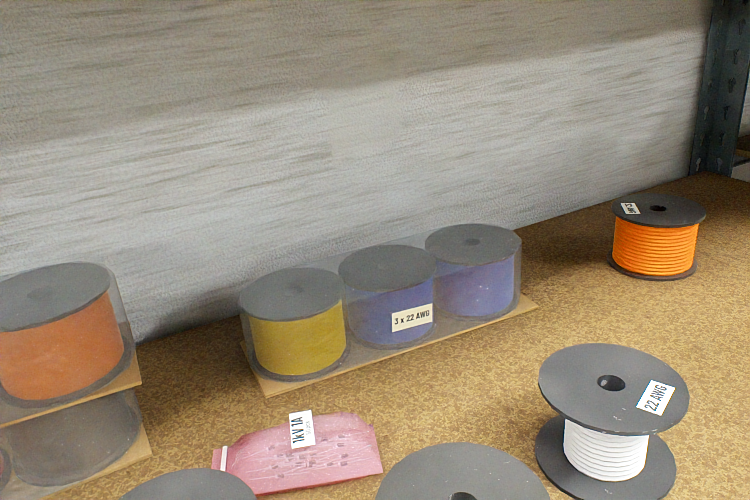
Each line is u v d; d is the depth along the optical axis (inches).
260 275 25.07
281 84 22.69
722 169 34.40
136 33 19.88
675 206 24.73
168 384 20.58
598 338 21.01
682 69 32.36
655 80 31.71
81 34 19.18
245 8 21.17
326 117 23.98
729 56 32.35
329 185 25.09
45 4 18.47
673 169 34.91
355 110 24.45
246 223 23.98
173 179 22.08
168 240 22.78
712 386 18.29
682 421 17.07
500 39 26.44
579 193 32.03
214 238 23.59
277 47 22.15
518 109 28.23
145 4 19.71
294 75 22.80
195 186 22.54
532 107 28.57
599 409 14.27
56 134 19.83
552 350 20.60
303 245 25.51
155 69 20.52
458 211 28.70
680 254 23.96
